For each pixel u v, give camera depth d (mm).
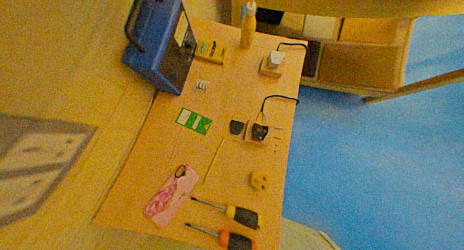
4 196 177
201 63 391
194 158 329
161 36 255
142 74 274
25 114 192
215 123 350
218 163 327
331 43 1234
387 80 1146
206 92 369
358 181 1167
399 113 1300
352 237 1084
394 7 637
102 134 270
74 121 227
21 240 235
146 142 338
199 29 417
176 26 282
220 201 308
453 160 1220
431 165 1208
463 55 1411
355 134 1255
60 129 190
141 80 322
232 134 344
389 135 1256
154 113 355
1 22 172
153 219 292
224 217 302
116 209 306
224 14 882
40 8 188
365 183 1165
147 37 253
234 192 313
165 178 319
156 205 297
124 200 310
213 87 374
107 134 279
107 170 304
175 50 293
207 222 300
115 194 312
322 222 1096
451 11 652
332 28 1261
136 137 352
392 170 1193
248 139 318
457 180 1190
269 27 1276
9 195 179
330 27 1264
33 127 173
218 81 379
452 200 1160
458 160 1221
